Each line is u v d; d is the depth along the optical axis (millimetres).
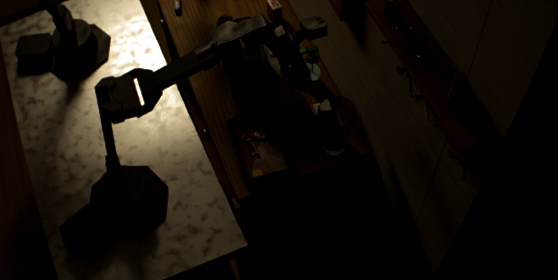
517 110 890
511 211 1300
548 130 1006
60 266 1544
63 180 1678
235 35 1266
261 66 1608
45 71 1884
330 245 2168
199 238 1578
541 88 861
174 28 1854
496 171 1058
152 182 1657
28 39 1887
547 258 1352
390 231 1698
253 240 1809
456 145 957
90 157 1714
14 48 1941
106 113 1284
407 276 1678
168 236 1583
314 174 1592
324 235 2190
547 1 731
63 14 1769
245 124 1659
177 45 1819
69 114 1794
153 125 1763
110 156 1416
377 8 1110
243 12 1878
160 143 1731
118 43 1930
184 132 1748
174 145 1726
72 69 1871
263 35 1264
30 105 1817
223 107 1697
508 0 815
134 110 1269
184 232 1588
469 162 1066
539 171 1161
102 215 1559
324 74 1745
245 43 1272
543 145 1054
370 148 1629
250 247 1843
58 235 1590
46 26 1985
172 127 1758
